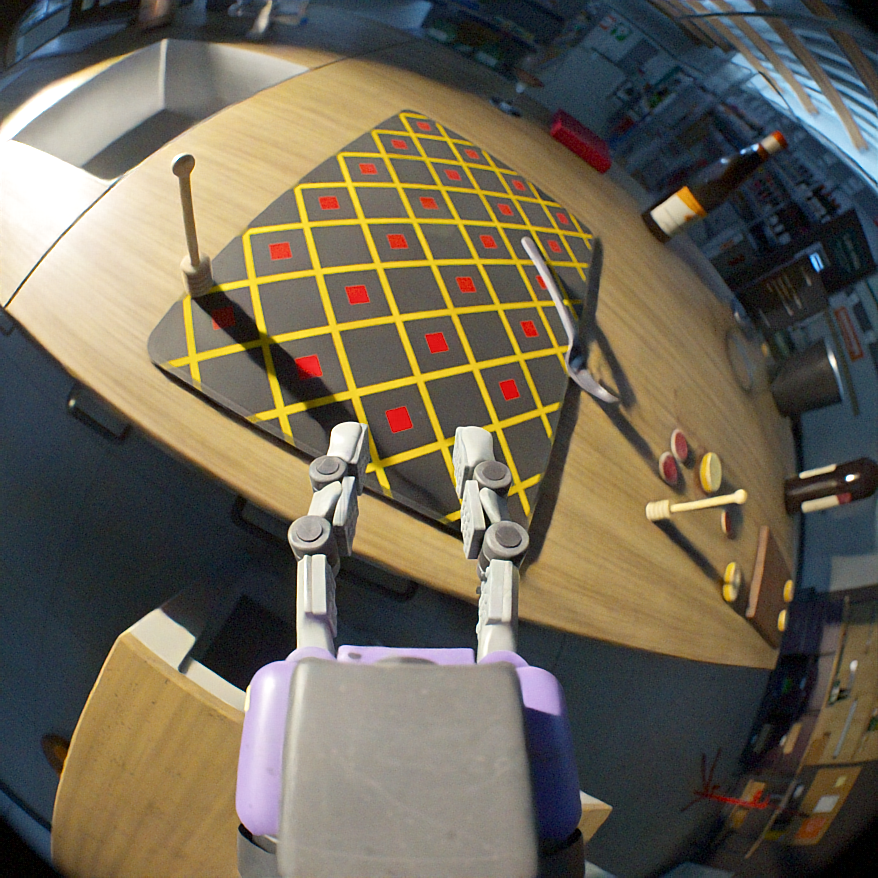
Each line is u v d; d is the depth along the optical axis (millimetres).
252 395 210
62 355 155
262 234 236
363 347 249
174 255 205
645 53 7711
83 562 716
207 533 936
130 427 370
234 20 290
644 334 419
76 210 166
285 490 208
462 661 66
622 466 337
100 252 177
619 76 7401
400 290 274
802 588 2650
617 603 296
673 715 1548
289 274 238
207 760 125
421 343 270
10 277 131
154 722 119
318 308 242
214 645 667
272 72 320
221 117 244
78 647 616
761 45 1885
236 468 199
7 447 631
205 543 925
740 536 439
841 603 1942
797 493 556
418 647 1111
